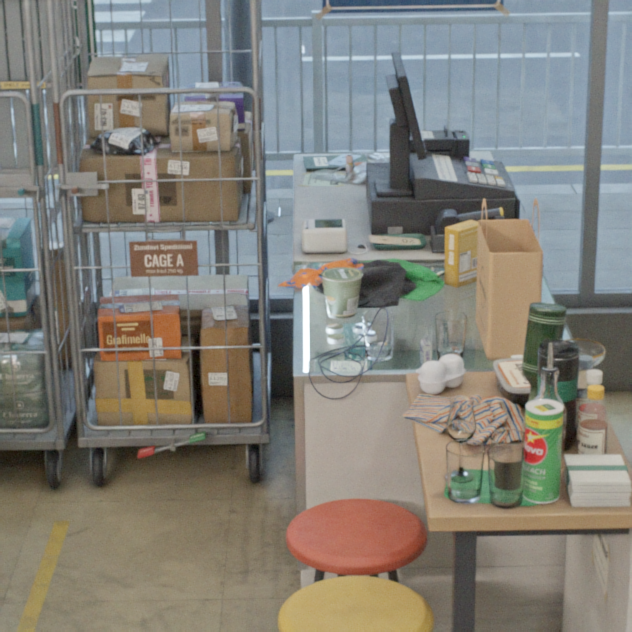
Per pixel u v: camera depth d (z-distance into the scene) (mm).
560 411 2840
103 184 4571
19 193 4524
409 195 4412
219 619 4252
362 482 3610
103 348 4863
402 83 4197
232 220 4712
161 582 4440
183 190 4604
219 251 5525
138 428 4859
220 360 4864
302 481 3605
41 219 4631
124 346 4867
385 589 3168
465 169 4510
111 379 4900
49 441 4879
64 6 4722
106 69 4856
